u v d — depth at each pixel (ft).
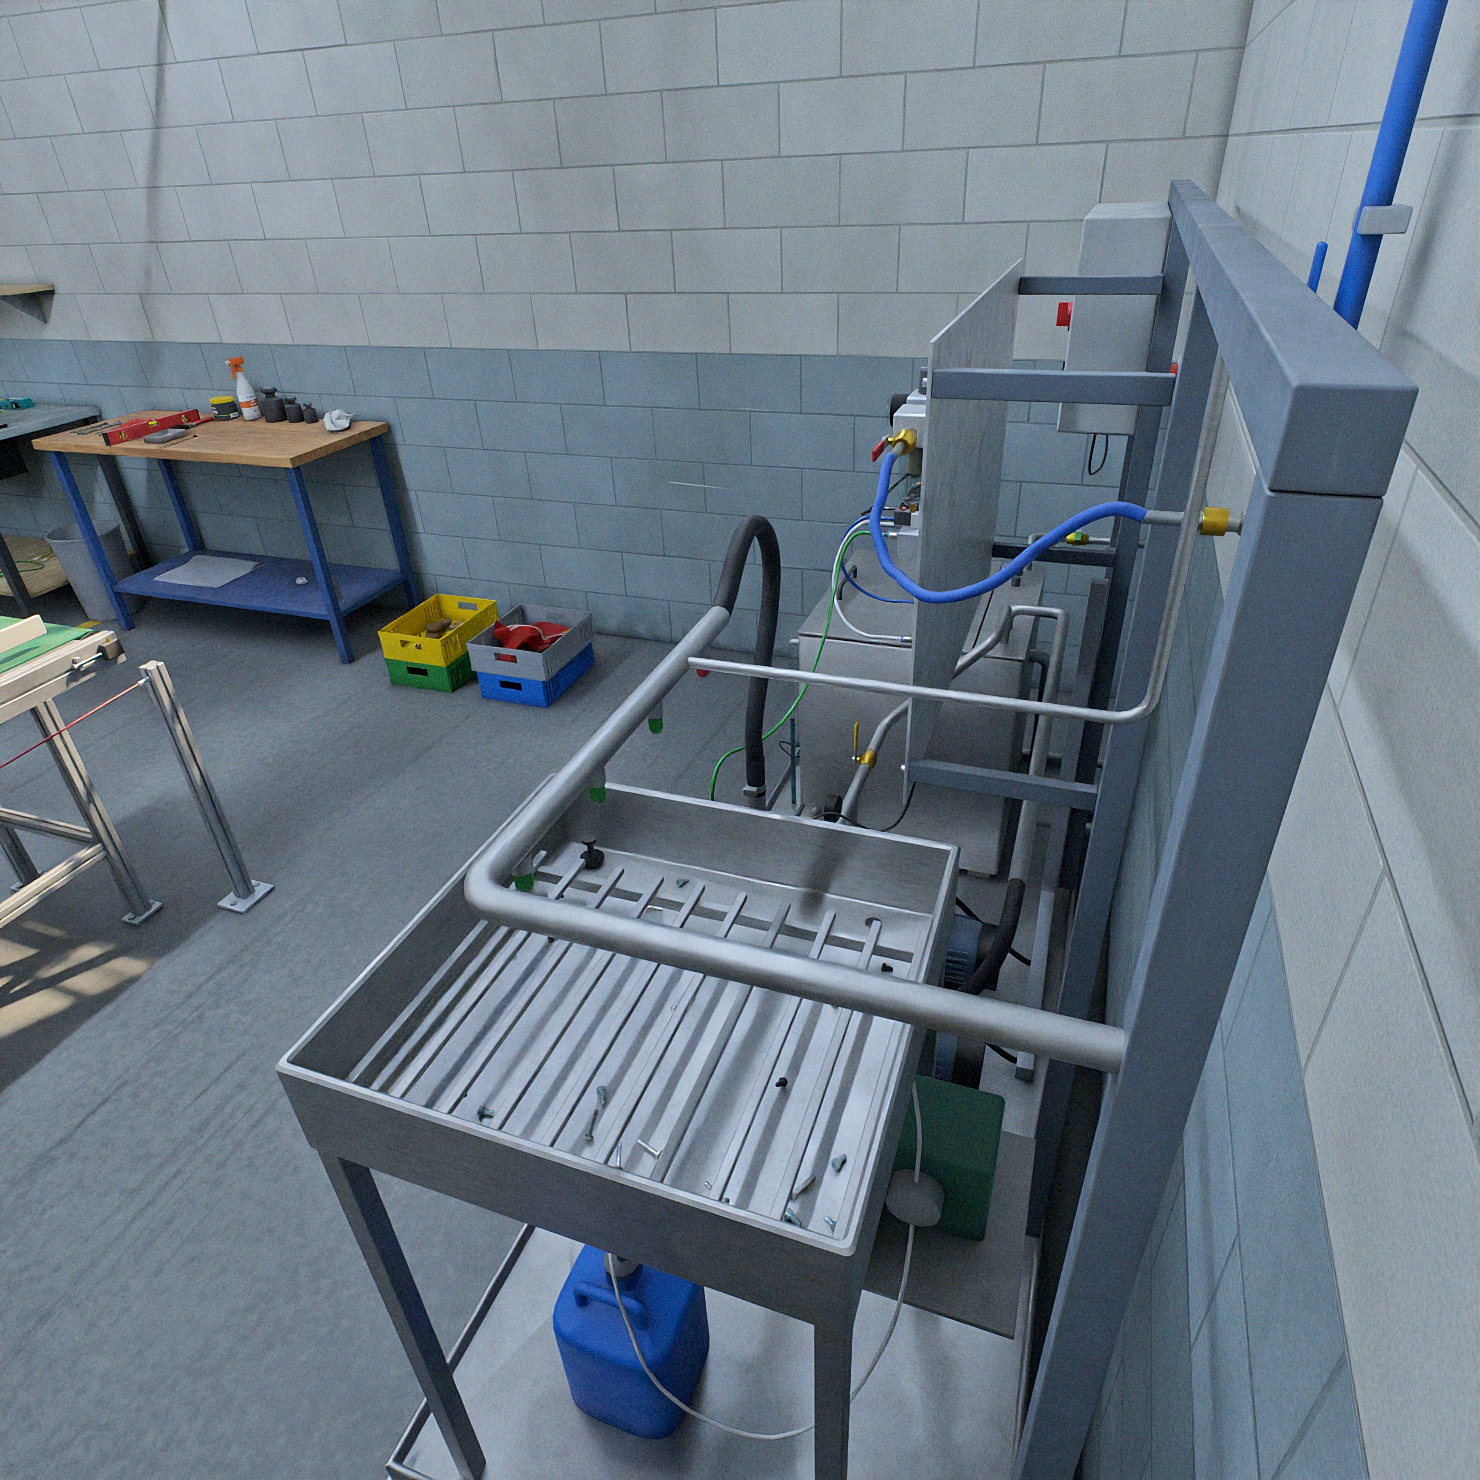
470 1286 5.856
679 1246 2.782
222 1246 6.142
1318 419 1.134
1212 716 1.363
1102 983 7.759
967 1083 5.951
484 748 11.321
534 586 13.943
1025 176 9.328
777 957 2.016
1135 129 8.848
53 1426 5.286
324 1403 5.329
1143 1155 1.852
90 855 8.349
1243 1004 2.986
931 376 3.440
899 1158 3.895
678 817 4.382
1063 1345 2.261
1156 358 5.860
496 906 2.215
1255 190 5.937
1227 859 1.468
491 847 2.390
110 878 9.474
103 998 8.071
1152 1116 1.792
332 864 9.522
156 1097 7.170
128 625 14.742
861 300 10.420
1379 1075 1.820
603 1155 3.017
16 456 15.760
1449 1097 1.523
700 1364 5.015
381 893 9.105
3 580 15.235
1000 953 4.450
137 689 13.028
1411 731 1.928
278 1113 7.002
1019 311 9.942
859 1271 2.686
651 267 11.023
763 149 10.003
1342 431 1.132
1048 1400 2.402
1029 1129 6.228
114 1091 7.233
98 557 14.136
